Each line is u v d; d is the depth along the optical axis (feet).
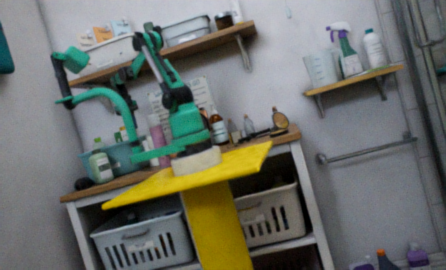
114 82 4.281
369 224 5.279
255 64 5.318
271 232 4.717
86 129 5.817
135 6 5.511
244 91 5.378
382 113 5.112
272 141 3.885
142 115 5.653
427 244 5.181
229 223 3.283
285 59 5.246
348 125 5.197
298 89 5.257
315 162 5.316
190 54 5.369
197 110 3.355
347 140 5.218
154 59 3.445
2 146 4.242
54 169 5.032
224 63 5.385
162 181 3.292
